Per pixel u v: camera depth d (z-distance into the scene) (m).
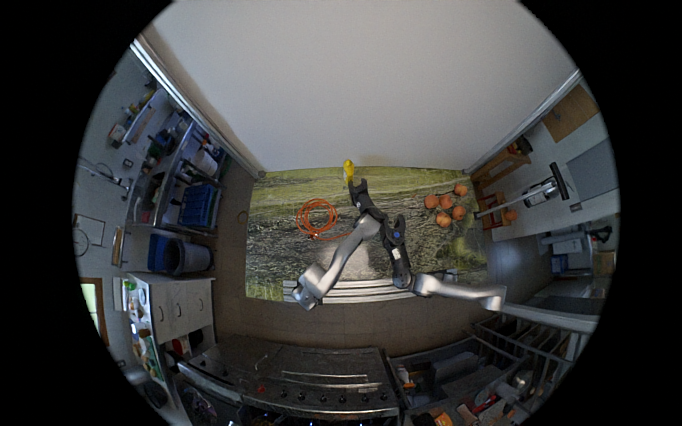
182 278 1.039
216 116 0.442
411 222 0.843
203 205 1.334
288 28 0.217
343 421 0.406
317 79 0.390
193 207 1.331
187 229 1.095
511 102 0.342
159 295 0.651
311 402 0.498
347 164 0.746
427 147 0.737
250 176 1.787
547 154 0.705
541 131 0.707
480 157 0.762
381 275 0.768
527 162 0.913
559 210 0.643
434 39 0.233
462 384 0.503
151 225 0.693
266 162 0.827
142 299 0.510
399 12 0.180
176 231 1.264
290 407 0.422
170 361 0.628
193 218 1.329
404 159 0.861
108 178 0.415
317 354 1.023
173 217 1.286
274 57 0.292
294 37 0.245
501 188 1.398
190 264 1.028
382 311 1.373
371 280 0.735
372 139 0.699
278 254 0.797
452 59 0.277
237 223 1.618
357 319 1.353
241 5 0.122
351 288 0.746
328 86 0.420
